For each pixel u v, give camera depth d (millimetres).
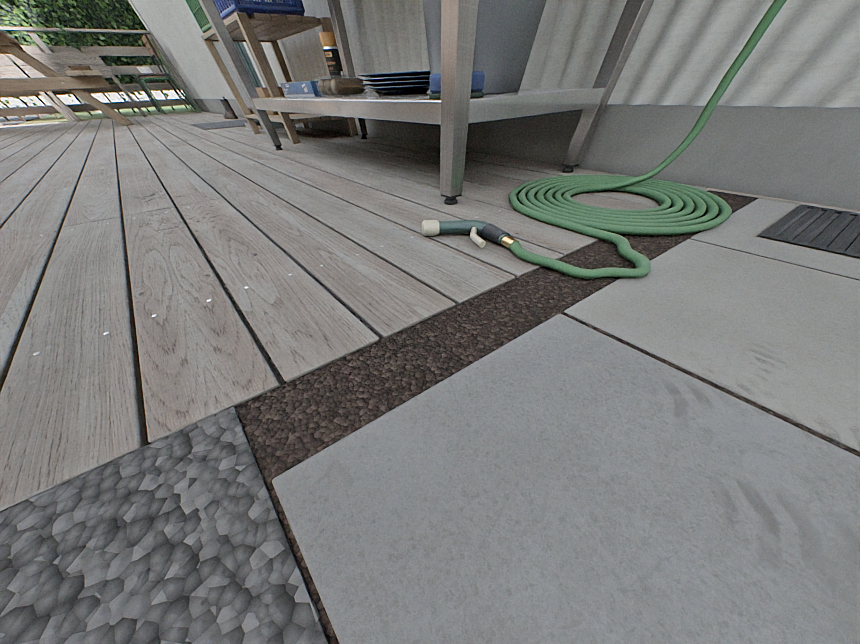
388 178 826
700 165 642
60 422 243
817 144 512
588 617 145
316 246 492
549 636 141
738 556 161
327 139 1491
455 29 376
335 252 471
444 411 239
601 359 276
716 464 199
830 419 221
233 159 1152
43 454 221
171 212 663
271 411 248
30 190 882
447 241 489
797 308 323
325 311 348
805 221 492
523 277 399
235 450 220
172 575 164
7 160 1350
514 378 263
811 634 138
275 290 389
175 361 293
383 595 155
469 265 422
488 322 328
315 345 303
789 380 250
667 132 647
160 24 2983
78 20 3679
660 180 659
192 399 256
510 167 876
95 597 158
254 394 258
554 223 511
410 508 186
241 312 373
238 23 1103
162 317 351
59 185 914
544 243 467
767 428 218
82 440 229
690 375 261
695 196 569
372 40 1096
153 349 308
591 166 810
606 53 579
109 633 147
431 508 185
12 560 172
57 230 603
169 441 228
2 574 167
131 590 160
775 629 140
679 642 138
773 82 510
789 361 266
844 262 394
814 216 513
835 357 268
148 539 178
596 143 765
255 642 143
